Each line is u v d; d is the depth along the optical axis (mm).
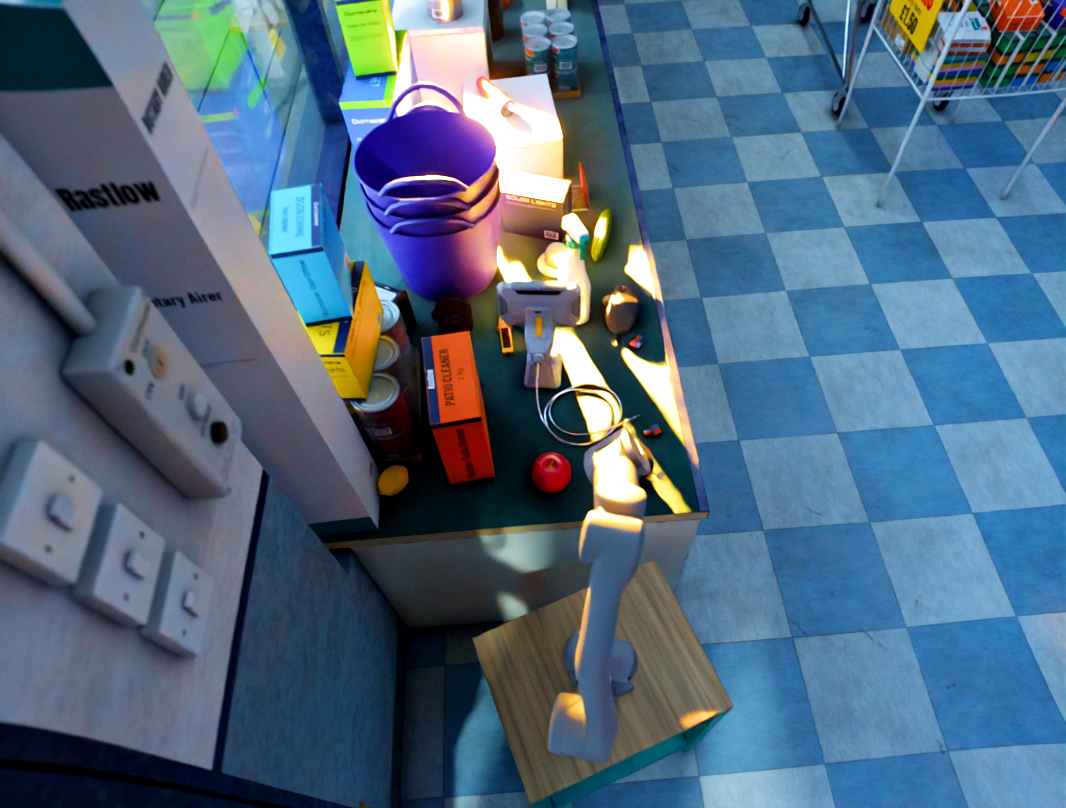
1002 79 2286
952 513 1960
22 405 527
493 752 1661
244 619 884
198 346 851
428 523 1342
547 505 1354
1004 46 2198
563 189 1681
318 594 1167
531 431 1451
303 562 1108
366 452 1309
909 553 1899
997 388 2189
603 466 980
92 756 574
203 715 760
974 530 1929
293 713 1018
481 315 1638
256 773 877
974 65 2244
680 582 1875
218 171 771
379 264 1744
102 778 585
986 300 2394
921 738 1642
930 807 1562
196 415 696
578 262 1486
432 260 1513
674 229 2644
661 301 1642
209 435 731
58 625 547
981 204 2666
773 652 1767
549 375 1477
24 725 508
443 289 1611
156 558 659
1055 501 1968
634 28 3460
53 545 519
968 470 2033
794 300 2422
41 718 523
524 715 1225
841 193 2723
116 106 586
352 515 1277
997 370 2228
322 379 1080
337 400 1151
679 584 1872
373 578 1504
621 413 1464
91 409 612
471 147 1563
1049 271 2461
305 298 1127
